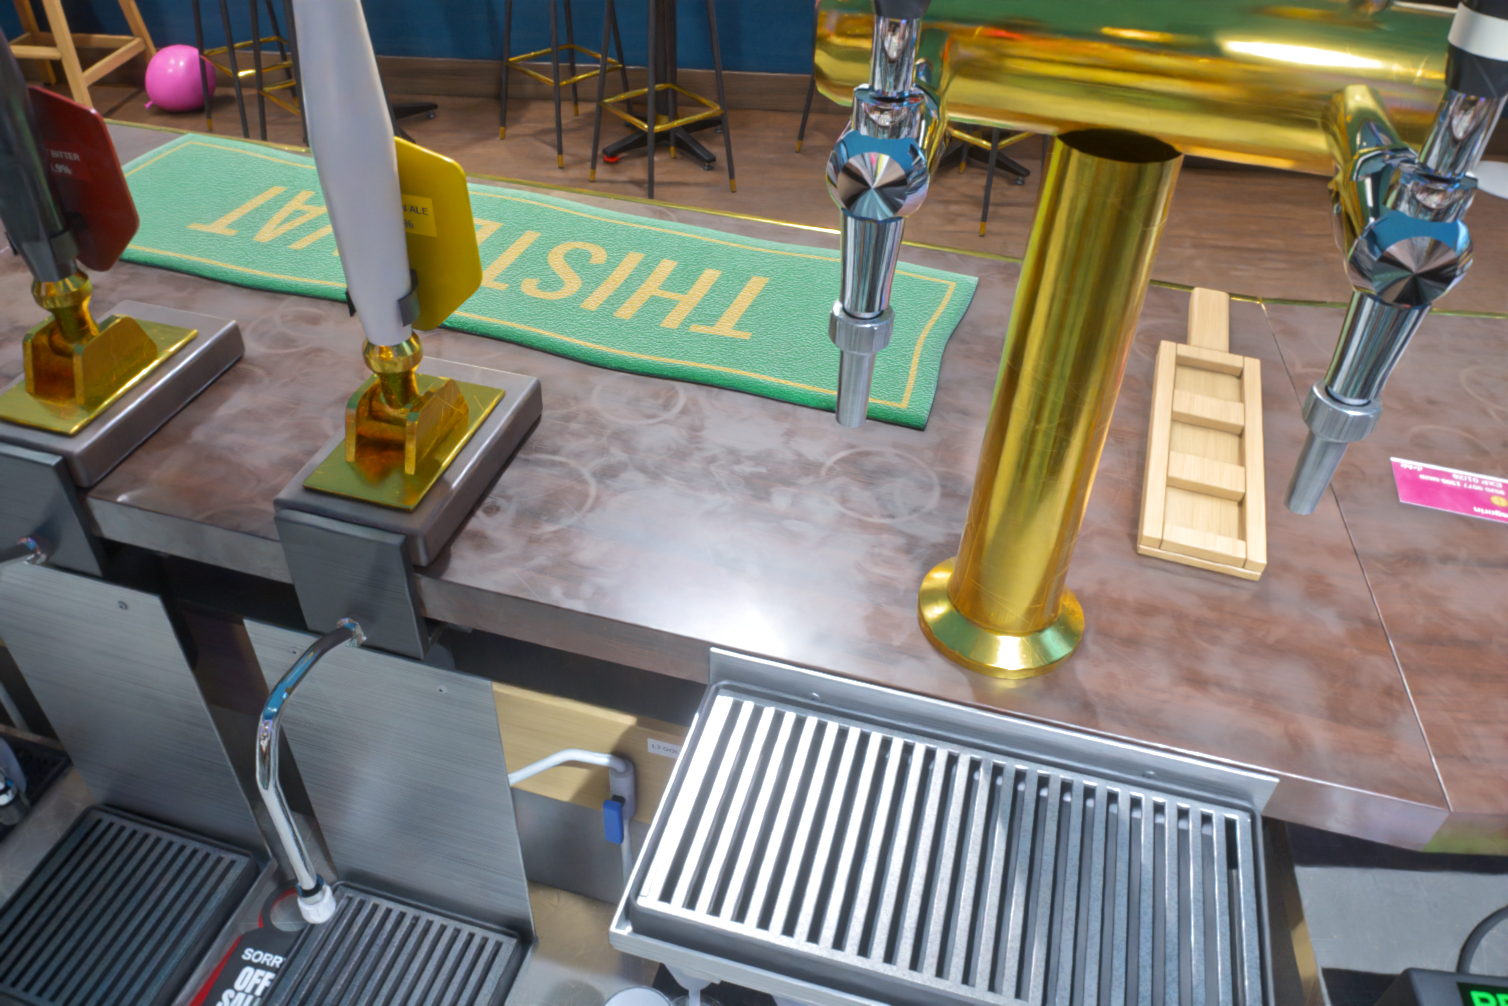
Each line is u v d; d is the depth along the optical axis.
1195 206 3.745
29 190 0.711
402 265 0.678
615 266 1.026
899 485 0.801
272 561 0.751
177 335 0.853
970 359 0.931
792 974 0.562
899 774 0.666
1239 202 3.784
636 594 0.709
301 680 0.686
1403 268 0.340
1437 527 0.785
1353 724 0.646
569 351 0.913
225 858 0.996
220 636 1.000
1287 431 0.868
